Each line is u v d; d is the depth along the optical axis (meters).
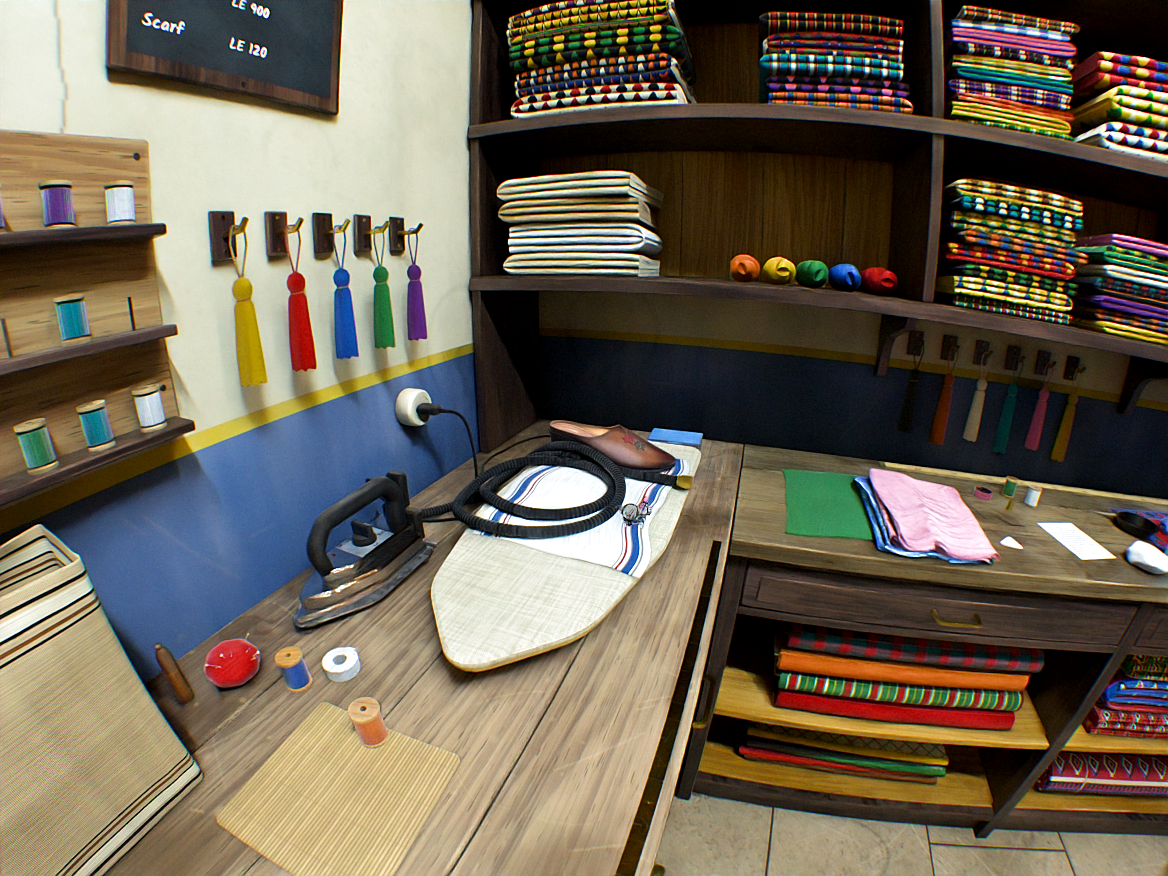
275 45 0.454
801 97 0.706
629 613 0.621
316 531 0.560
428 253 0.881
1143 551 0.582
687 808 1.071
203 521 0.510
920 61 0.638
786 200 1.002
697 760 1.028
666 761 0.405
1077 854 0.706
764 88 0.797
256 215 0.522
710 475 1.042
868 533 0.790
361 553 0.623
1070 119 0.543
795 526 0.825
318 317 0.660
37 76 0.242
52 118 0.266
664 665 0.530
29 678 0.194
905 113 0.642
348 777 0.364
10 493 0.257
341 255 0.679
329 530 0.574
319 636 0.545
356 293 0.725
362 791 0.352
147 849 0.250
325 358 0.686
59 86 0.262
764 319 1.122
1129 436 0.841
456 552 0.625
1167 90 0.443
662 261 1.148
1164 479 0.822
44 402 0.307
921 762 0.924
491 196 0.996
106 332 0.359
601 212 0.895
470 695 0.481
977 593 0.686
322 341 0.675
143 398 0.384
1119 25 0.493
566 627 0.494
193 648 0.491
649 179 1.091
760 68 0.715
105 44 0.285
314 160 0.587
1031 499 0.843
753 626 1.220
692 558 0.743
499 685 0.498
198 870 0.249
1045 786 0.790
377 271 0.702
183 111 0.388
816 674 0.901
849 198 0.949
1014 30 0.523
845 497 0.929
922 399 1.039
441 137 0.842
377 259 0.701
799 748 1.026
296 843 0.292
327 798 0.339
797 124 0.745
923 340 0.948
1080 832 0.751
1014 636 0.678
